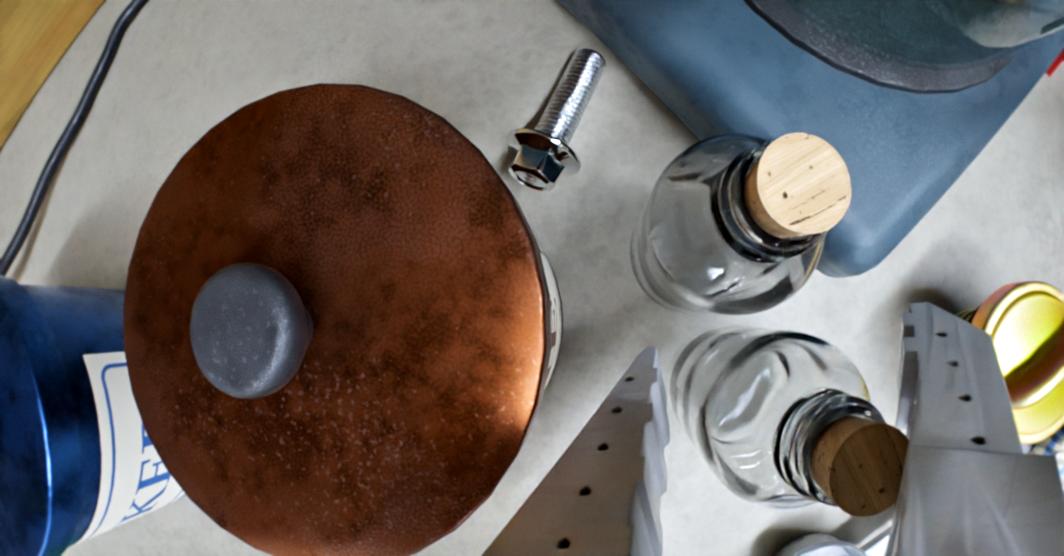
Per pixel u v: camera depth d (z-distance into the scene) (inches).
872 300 6.45
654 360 4.03
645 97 6.76
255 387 2.83
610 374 6.75
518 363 3.33
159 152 7.46
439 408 3.35
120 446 4.86
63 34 7.41
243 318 2.83
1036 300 4.78
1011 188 6.24
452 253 3.36
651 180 6.74
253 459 3.48
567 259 6.82
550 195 6.85
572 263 6.82
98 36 7.72
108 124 7.61
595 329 6.78
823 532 6.46
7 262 6.94
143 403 3.61
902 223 4.99
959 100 4.87
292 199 3.47
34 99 7.89
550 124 6.18
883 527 6.37
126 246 7.49
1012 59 4.79
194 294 3.54
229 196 3.52
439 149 3.39
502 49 6.94
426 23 7.05
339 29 7.18
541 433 6.82
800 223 2.73
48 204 7.74
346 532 3.41
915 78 4.81
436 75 7.02
